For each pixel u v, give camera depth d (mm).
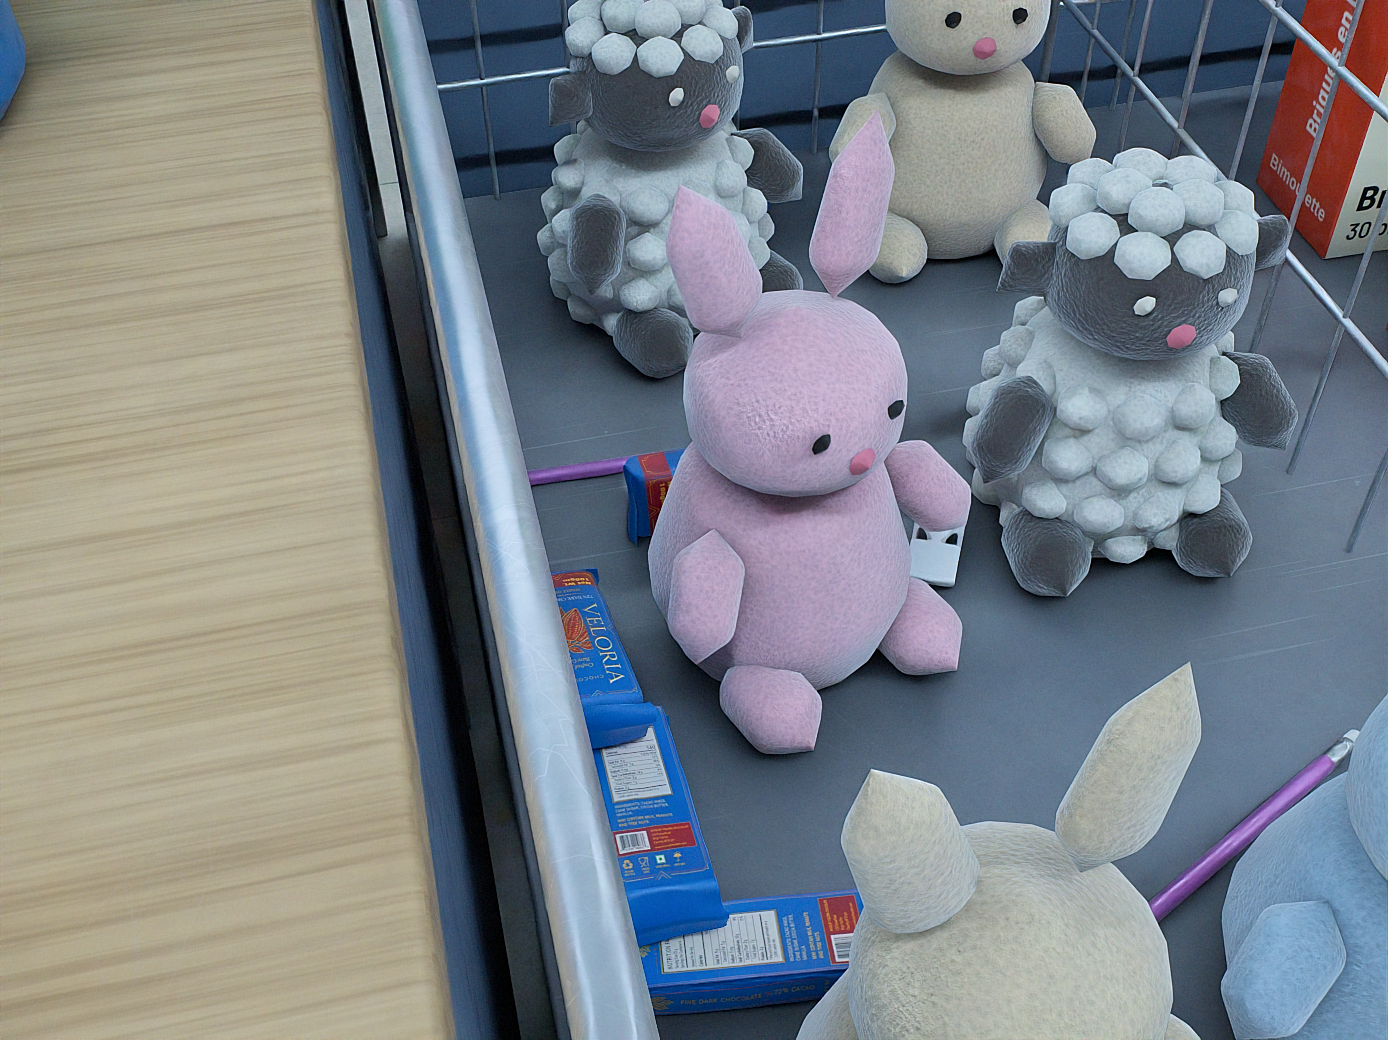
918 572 675
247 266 418
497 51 887
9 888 283
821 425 530
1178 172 593
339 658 320
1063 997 367
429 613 704
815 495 580
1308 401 763
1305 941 455
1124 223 588
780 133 969
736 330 533
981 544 699
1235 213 585
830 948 532
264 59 498
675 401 773
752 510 578
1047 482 652
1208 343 600
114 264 420
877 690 642
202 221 434
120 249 425
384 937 275
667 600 616
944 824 343
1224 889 572
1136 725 353
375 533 346
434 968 271
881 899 353
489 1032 515
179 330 399
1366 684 638
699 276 508
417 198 362
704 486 590
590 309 788
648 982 524
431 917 280
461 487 732
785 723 595
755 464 542
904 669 631
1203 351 640
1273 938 460
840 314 549
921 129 792
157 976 270
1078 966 370
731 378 538
